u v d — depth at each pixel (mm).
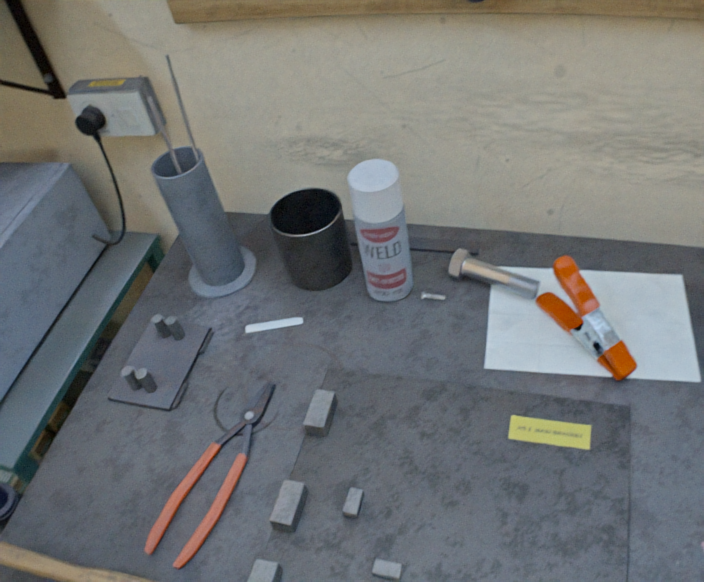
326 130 975
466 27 788
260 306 896
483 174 961
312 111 954
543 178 937
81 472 749
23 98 1082
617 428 678
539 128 874
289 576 621
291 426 755
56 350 1047
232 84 951
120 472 742
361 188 725
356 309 866
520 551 605
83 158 1166
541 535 613
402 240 793
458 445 695
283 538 650
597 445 669
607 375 736
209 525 669
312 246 833
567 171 915
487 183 972
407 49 834
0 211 1008
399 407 740
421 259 913
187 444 757
